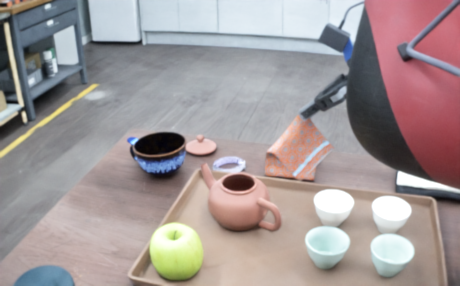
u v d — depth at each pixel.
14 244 1.775
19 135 2.706
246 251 0.672
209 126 2.739
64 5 3.029
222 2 4.006
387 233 0.689
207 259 0.658
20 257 0.660
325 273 0.624
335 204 0.739
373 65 0.339
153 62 3.902
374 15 0.348
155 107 3.016
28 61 3.267
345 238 0.632
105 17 4.367
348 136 2.587
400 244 0.623
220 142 0.990
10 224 1.897
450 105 0.293
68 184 2.195
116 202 0.797
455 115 0.291
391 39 0.329
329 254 0.599
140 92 3.270
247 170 0.885
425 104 0.306
